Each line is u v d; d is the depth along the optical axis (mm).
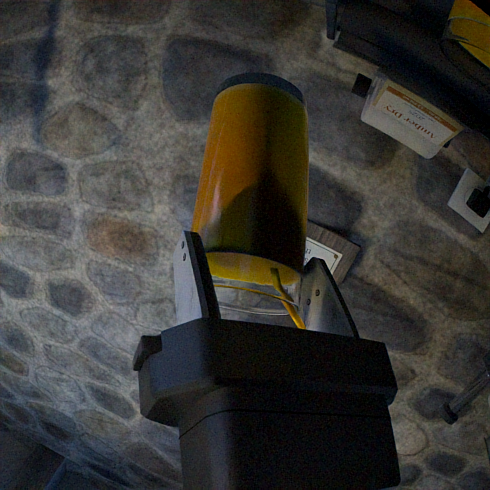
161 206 632
